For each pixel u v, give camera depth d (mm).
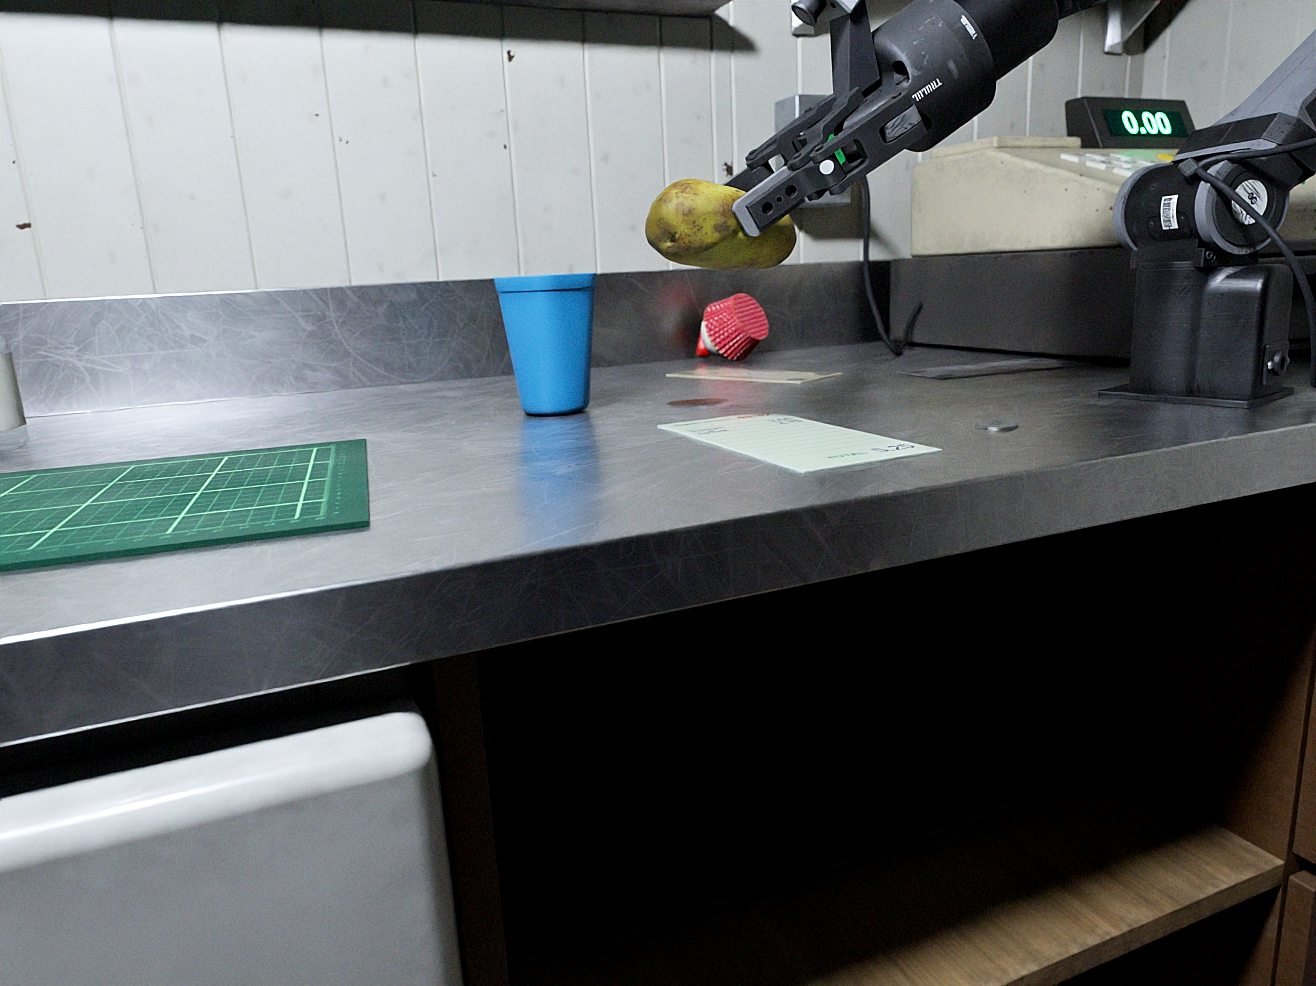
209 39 806
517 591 340
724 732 824
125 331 811
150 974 294
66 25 765
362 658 322
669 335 1017
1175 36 1183
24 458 592
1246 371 569
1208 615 665
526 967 572
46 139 775
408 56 872
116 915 287
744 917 607
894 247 1130
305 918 311
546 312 632
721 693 899
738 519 372
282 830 302
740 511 381
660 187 996
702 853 655
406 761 316
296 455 541
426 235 910
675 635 1080
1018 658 852
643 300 997
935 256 1024
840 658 966
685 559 365
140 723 338
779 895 594
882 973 554
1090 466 444
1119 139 1007
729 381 815
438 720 369
